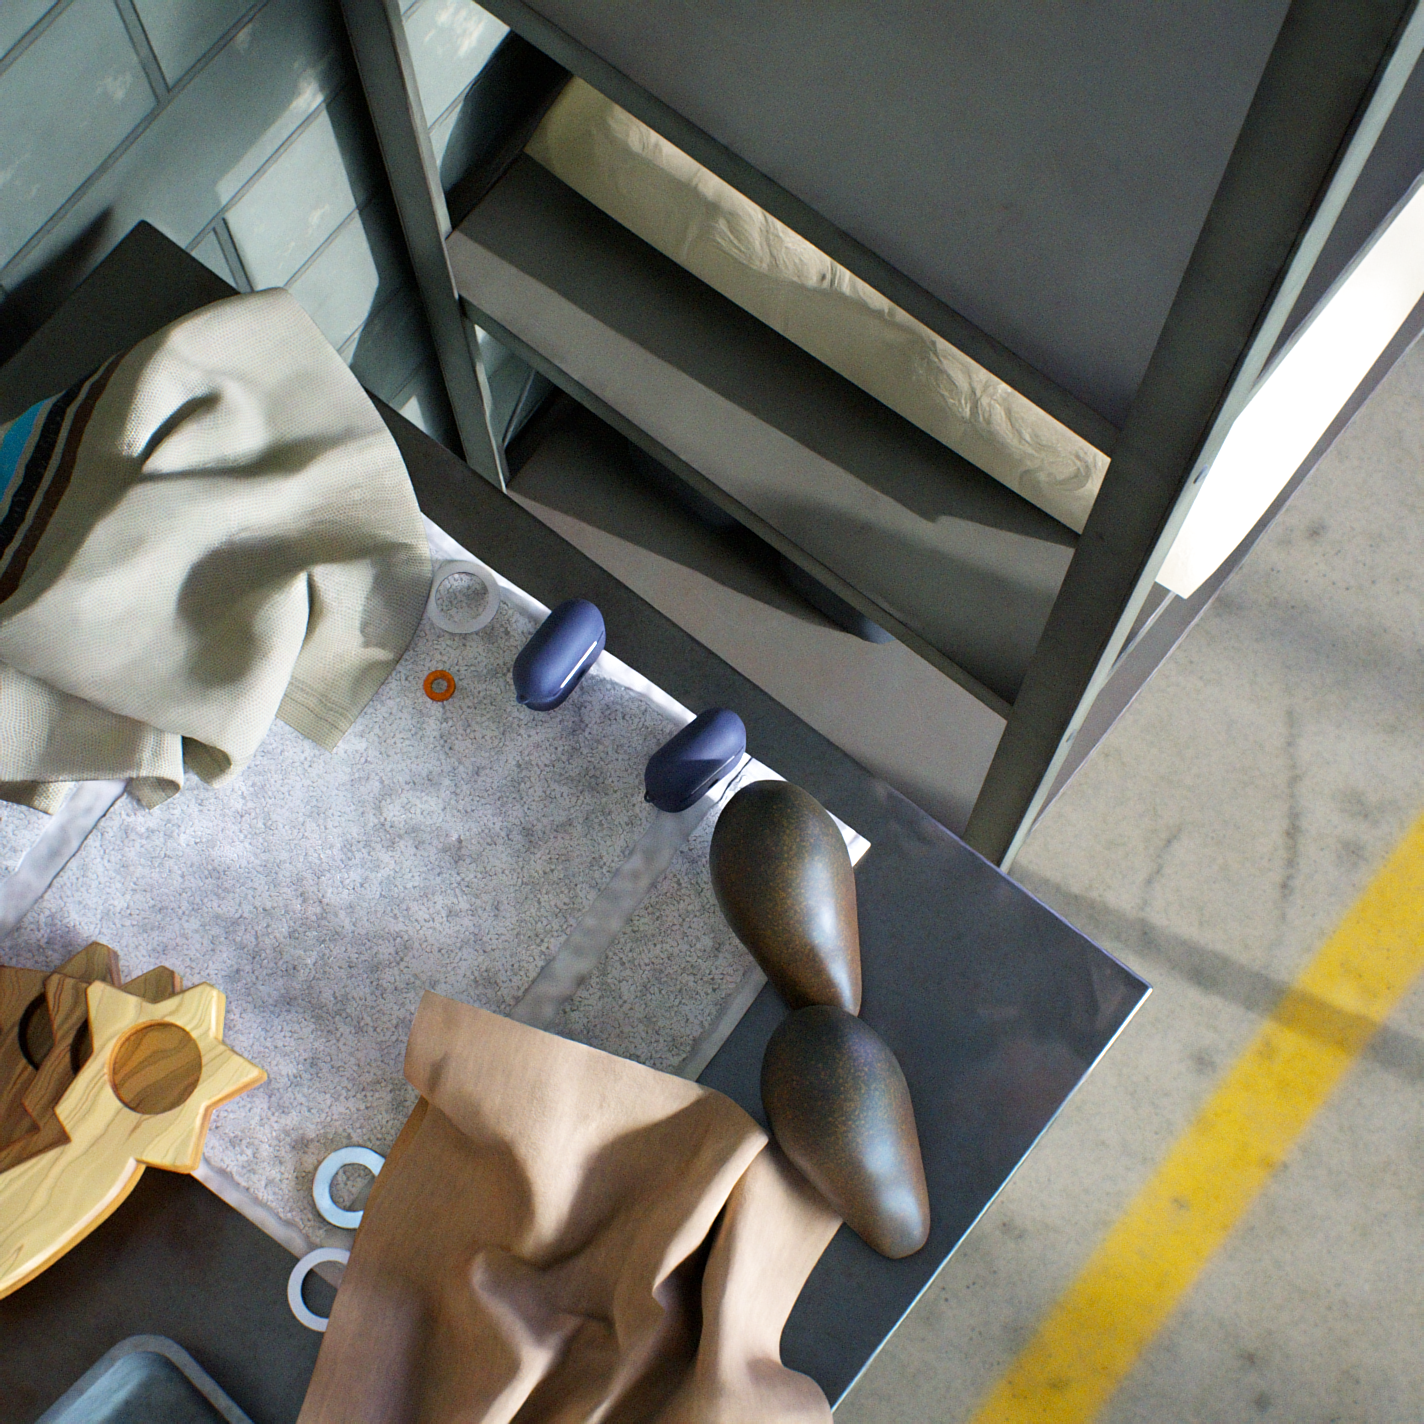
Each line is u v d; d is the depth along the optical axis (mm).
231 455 1189
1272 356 1076
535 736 1162
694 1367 1066
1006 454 1450
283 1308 1097
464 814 1152
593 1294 1088
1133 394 1072
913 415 1472
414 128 1350
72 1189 1049
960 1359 1913
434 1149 1108
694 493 1906
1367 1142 1956
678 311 1551
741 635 1945
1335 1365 1911
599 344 1545
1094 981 1134
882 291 1117
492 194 1573
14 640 1146
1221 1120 1961
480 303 1553
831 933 1085
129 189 1256
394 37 1263
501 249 1563
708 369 1540
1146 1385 1907
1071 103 1110
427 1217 1100
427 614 1178
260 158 1349
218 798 1154
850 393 1536
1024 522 1513
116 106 1196
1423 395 2126
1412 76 1113
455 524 1195
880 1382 1909
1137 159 1102
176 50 1209
